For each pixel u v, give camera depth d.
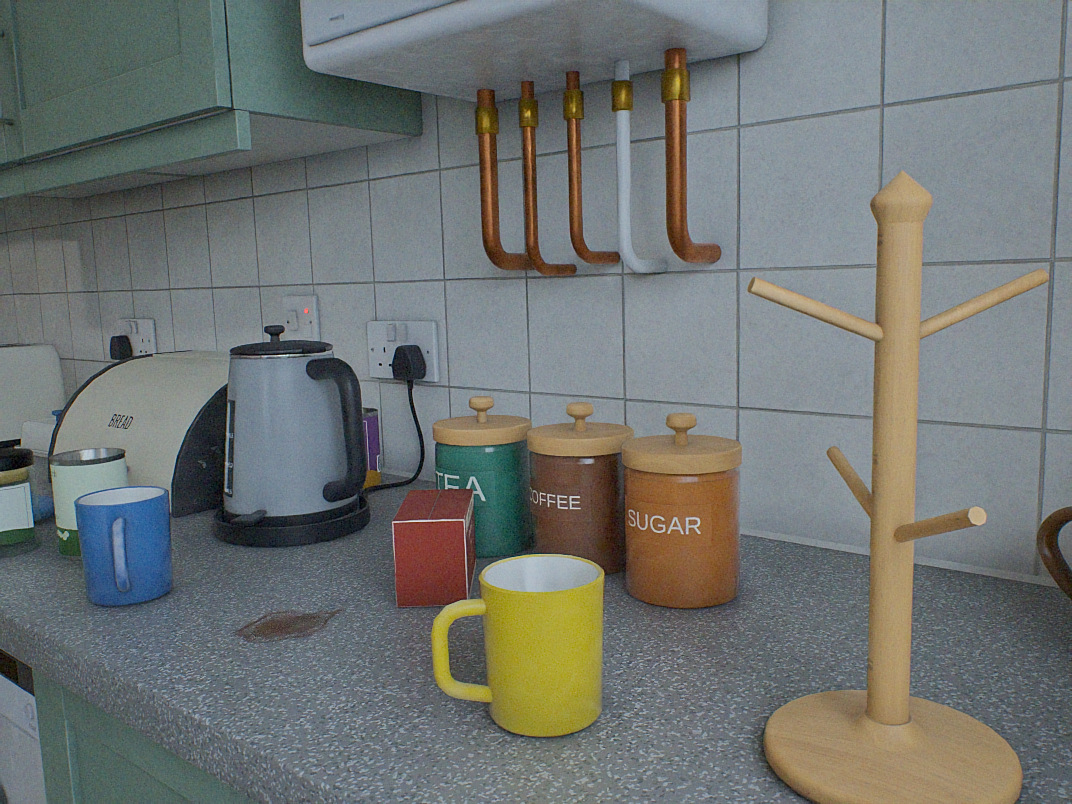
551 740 0.569
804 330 0.940
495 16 0.787
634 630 0.743
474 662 0.689
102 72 1.195
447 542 0.801
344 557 0.966
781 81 0.922
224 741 0.594
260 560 0.964
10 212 2.174
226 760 0.596
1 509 0.993
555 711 0.565
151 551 0.839
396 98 1.218
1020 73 0.786
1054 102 0.772
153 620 0.797
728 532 0.787
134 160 1.198
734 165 0.967
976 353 0.837
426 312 1.298
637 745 0.560
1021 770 0.497
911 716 0.547
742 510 1.012
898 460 0.494
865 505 0.535
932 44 0.828
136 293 1.831
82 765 0.863
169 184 1.698
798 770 0.500
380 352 1.359
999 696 0.610
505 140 1.164
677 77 0.902
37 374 1.749
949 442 0.862
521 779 0.525
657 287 1.047
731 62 0.954
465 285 1.242
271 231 1.512
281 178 1.476
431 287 1.285
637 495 0.792
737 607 0.787
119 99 1.160
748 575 0.870
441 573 0.805
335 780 0.530
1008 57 0.790
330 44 0.920
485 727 0.588
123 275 1.856
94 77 1.210
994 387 0.830
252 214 1.540
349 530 1.051
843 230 0.901
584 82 1.046
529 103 1.028
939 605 0.778
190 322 1.712
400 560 0.803
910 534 0.483
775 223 0.945
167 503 0.859
